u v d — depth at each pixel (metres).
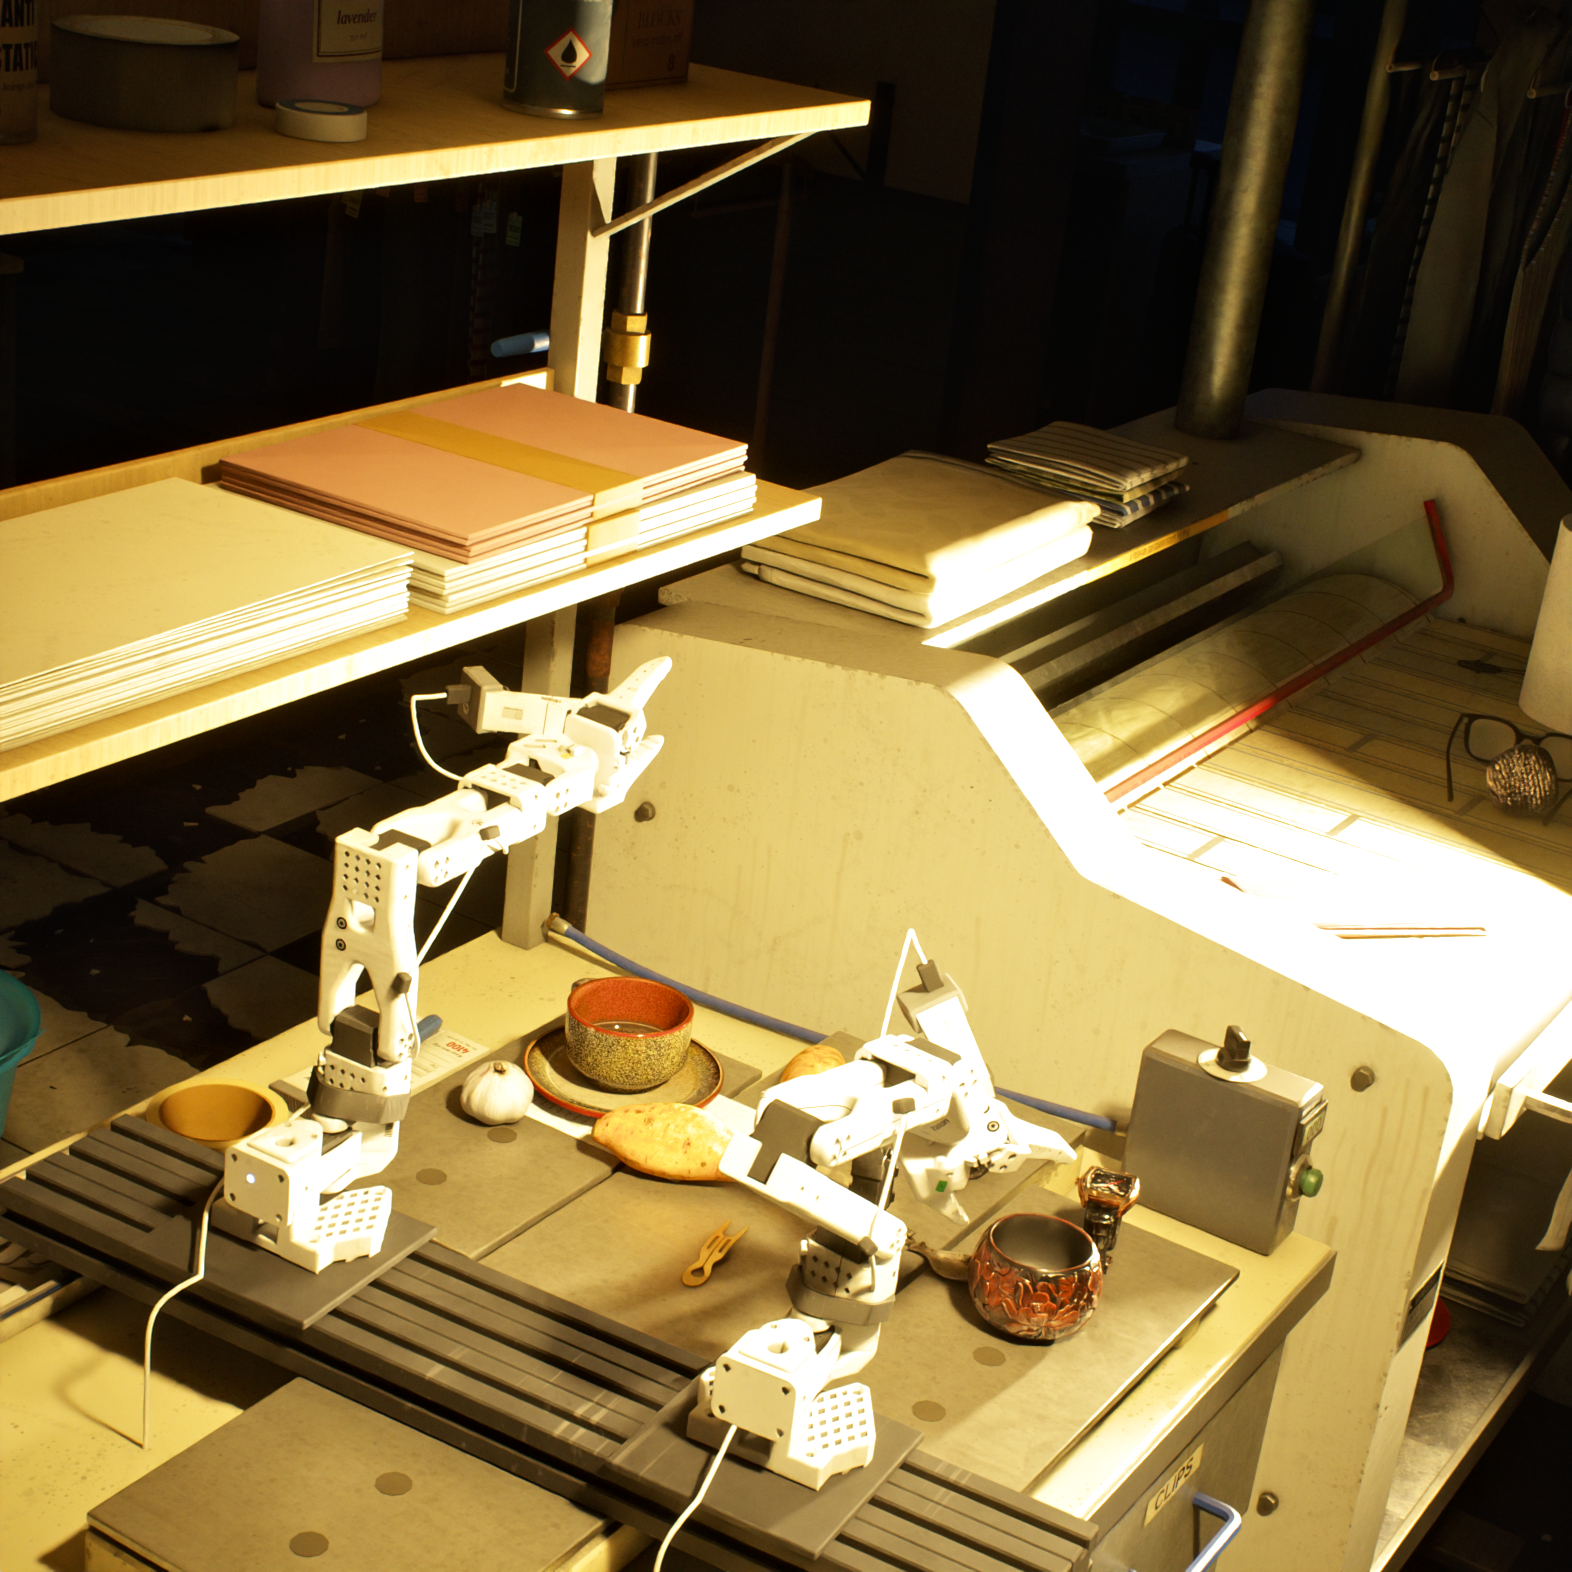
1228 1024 2.101
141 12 1.640
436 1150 1.887
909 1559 1.469
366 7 1.614
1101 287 7.419
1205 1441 1.871
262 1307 1.611
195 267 8.496
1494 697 2.919
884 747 2.207
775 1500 1.494
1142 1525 1.801
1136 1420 1.769
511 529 1.738
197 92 1.493
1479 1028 2.071
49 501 1.698
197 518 1.692
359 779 4.876
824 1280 1.556
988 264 5.470
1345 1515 2.166
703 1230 1.830
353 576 1.631
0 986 3.631
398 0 1.832
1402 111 3.437
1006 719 2.185
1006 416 5.752
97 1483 1.589
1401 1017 2.042
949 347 5.389
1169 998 2.124
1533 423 3.479
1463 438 3.168
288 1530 1.494
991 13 5.143
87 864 4.420
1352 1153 2.072
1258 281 3.093
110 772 4.794
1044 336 5.791
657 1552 1.590
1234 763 2.639
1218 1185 1.981
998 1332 1.757
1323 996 2.049
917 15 5.229
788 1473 1.510
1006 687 2.210
